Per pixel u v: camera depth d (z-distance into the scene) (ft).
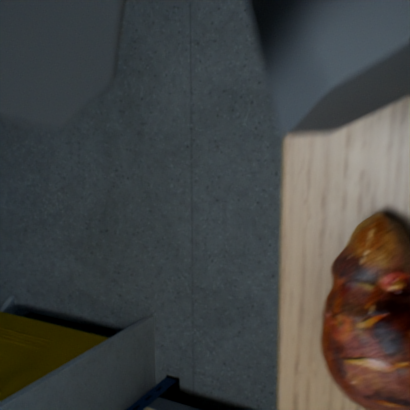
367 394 0.694
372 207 0.802
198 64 3.995
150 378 4.610
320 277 0.860
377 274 0.707
